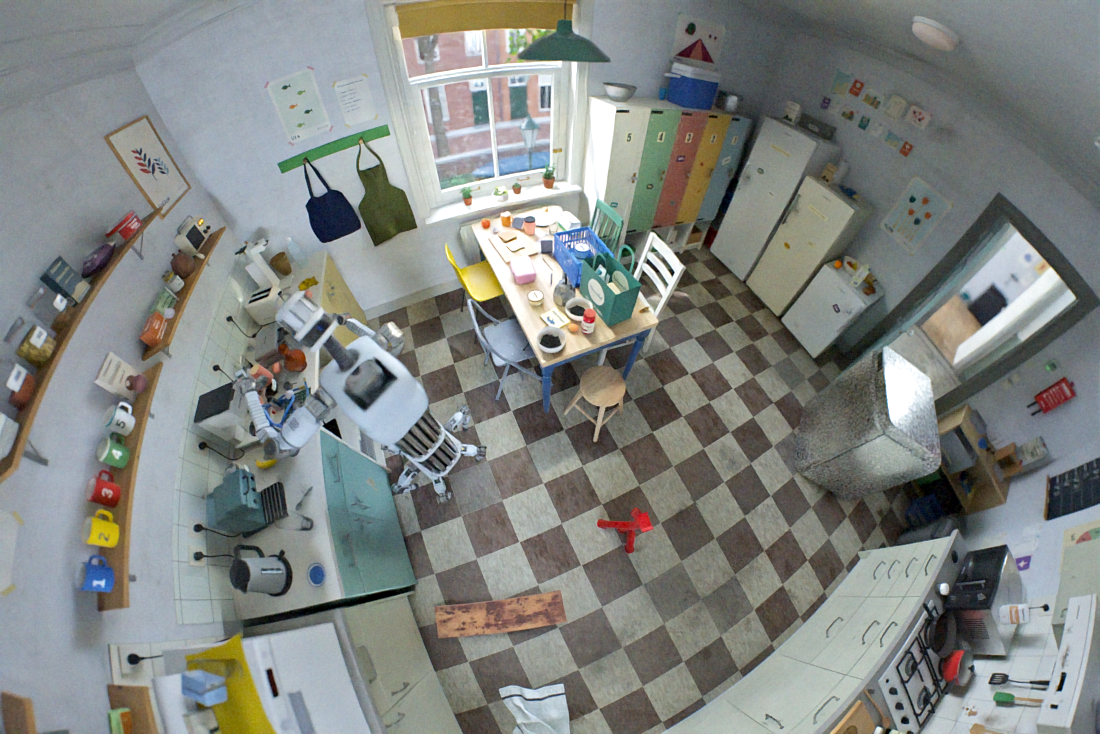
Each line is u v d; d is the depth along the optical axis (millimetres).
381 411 1038
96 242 485
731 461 2114
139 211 704
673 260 1903
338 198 1771
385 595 1585
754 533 1819
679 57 1796
